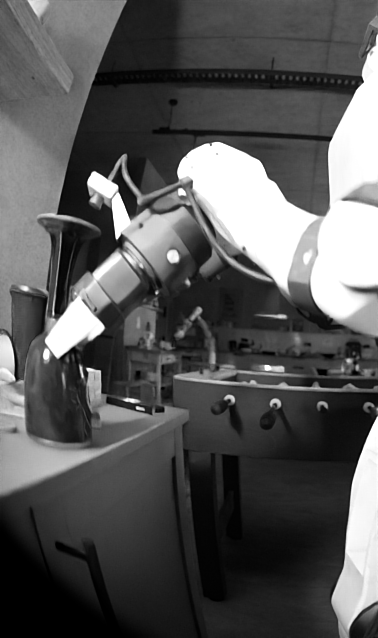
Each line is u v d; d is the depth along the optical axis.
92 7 0.933
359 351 8.226
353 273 0.276
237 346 8.214
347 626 0.382
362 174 0.519
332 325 0.870
